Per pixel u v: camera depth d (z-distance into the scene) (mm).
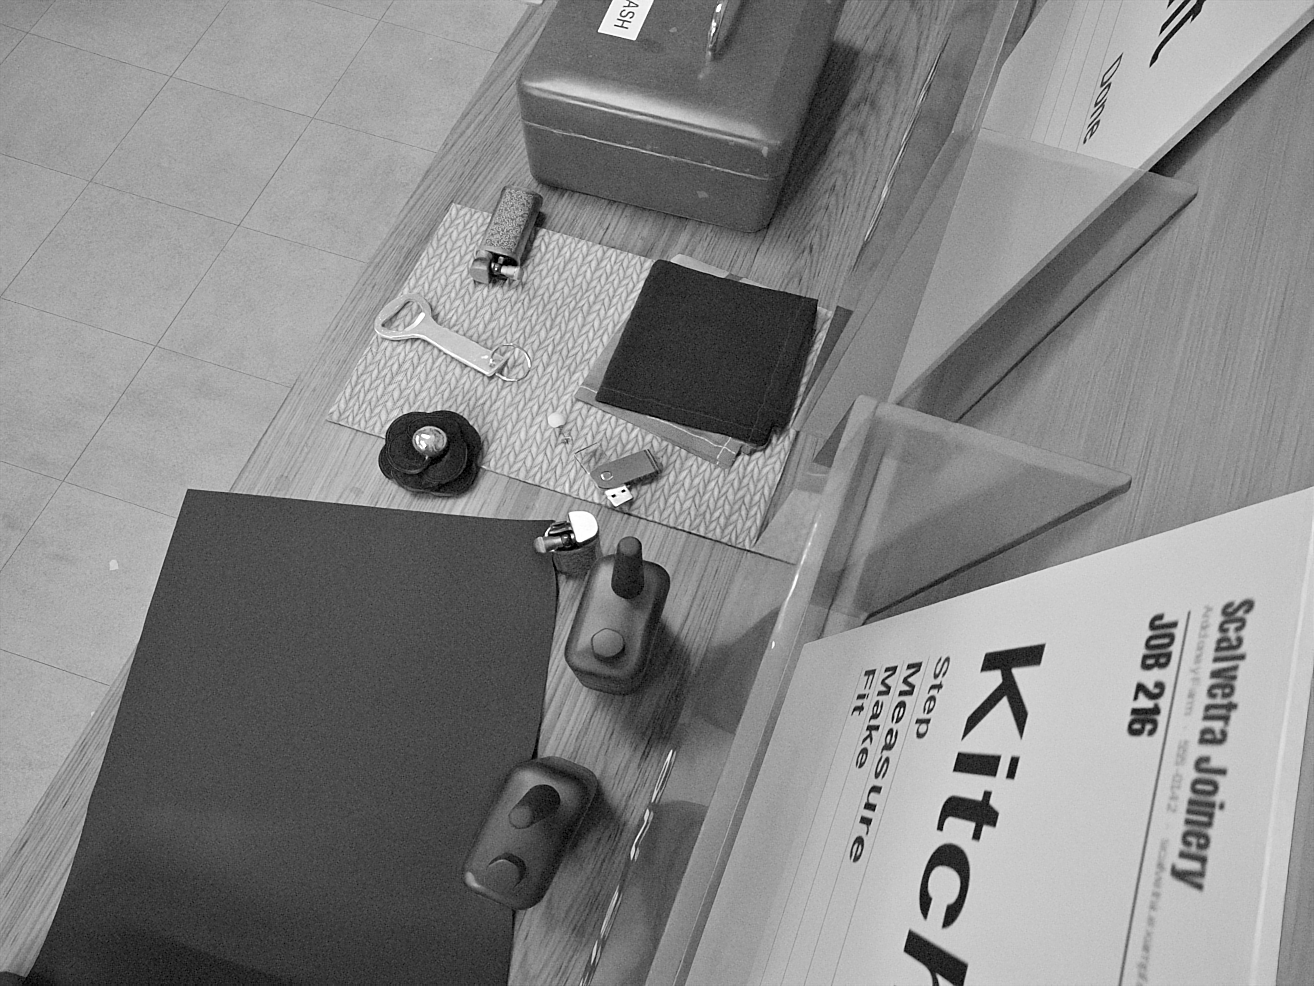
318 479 474
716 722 163
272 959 394
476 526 467
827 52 535
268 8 1695
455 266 517
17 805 1196
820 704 247
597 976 198
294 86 1634
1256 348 124
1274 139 145
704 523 469
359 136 1600
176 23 1673
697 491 475
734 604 245
